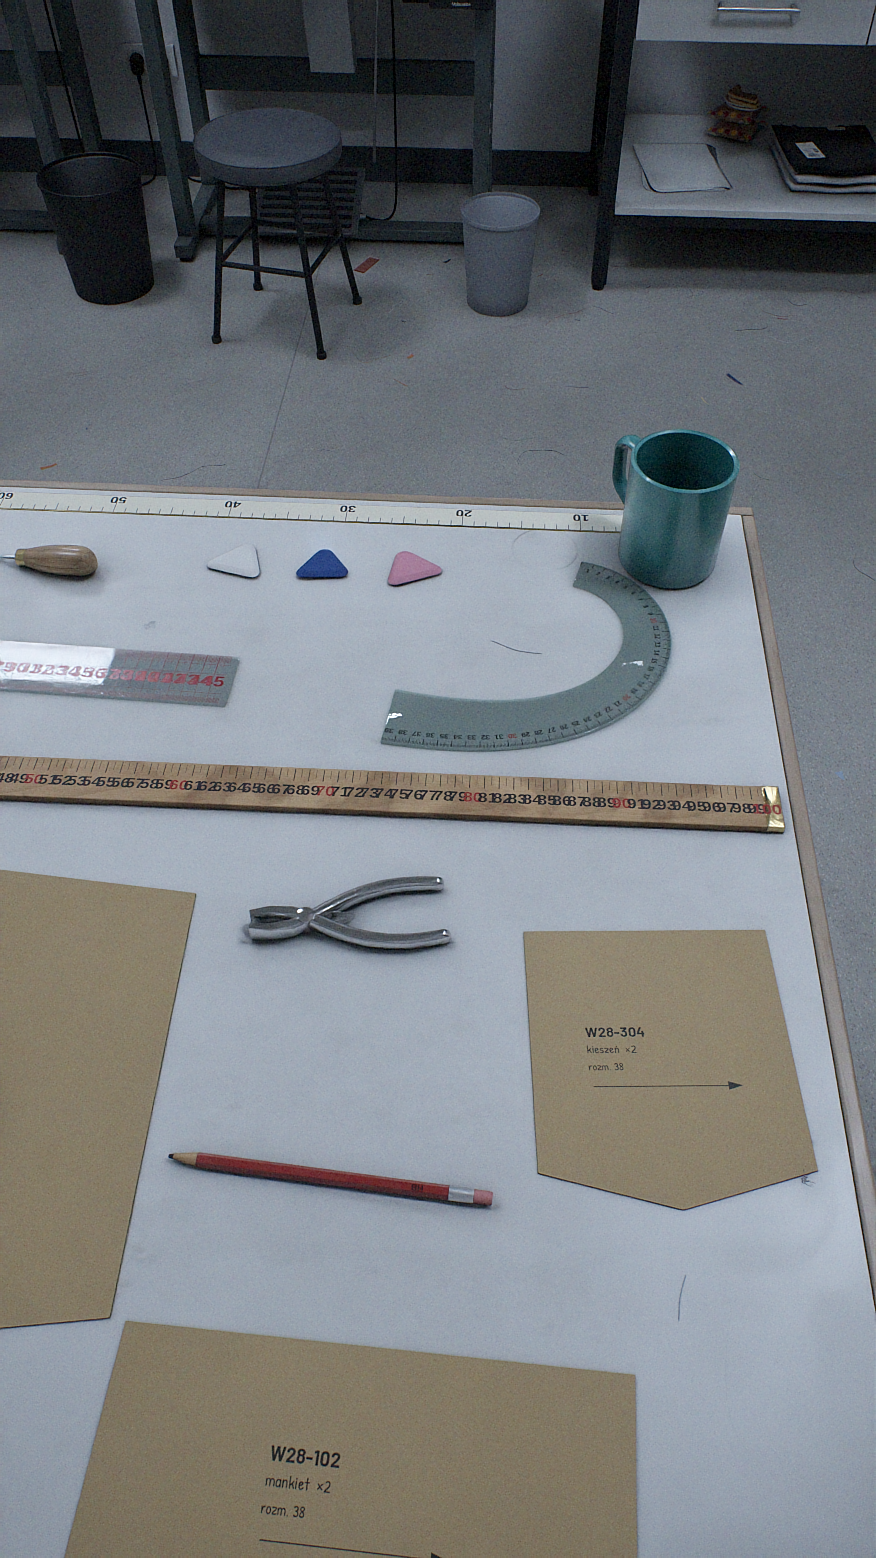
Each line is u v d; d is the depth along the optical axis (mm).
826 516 2398
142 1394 529
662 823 740
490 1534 494
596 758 783
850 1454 515
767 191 2907
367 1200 588
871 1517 500
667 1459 514
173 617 875
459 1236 577
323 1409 525
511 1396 529
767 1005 659
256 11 3122
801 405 2668
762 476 2488
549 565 915
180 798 752
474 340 2855
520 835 740
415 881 705
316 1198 589
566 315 2935
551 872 721
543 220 3283
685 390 2709
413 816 748
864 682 2082
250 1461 512
